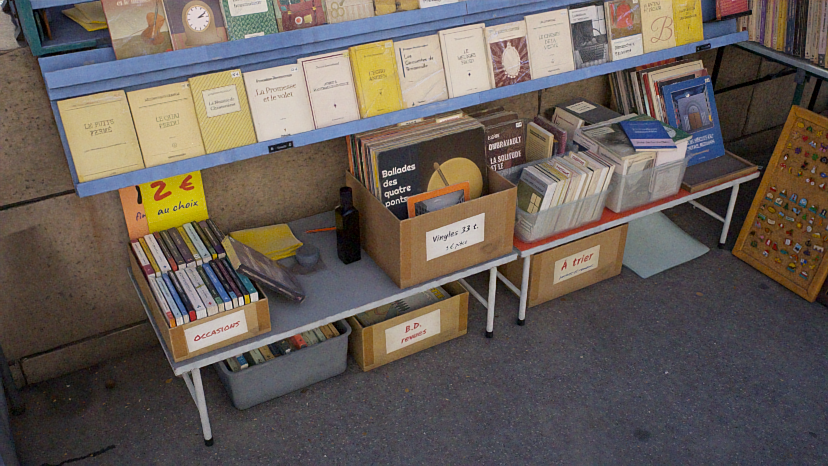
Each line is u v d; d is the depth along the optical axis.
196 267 1.879
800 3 2.344
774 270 2.522
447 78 2.058
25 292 2.006
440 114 2.126
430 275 2.024
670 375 2.158
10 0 1.734
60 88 1.637
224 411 2.043
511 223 2.082
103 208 2.003
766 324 2.341
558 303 2.423
